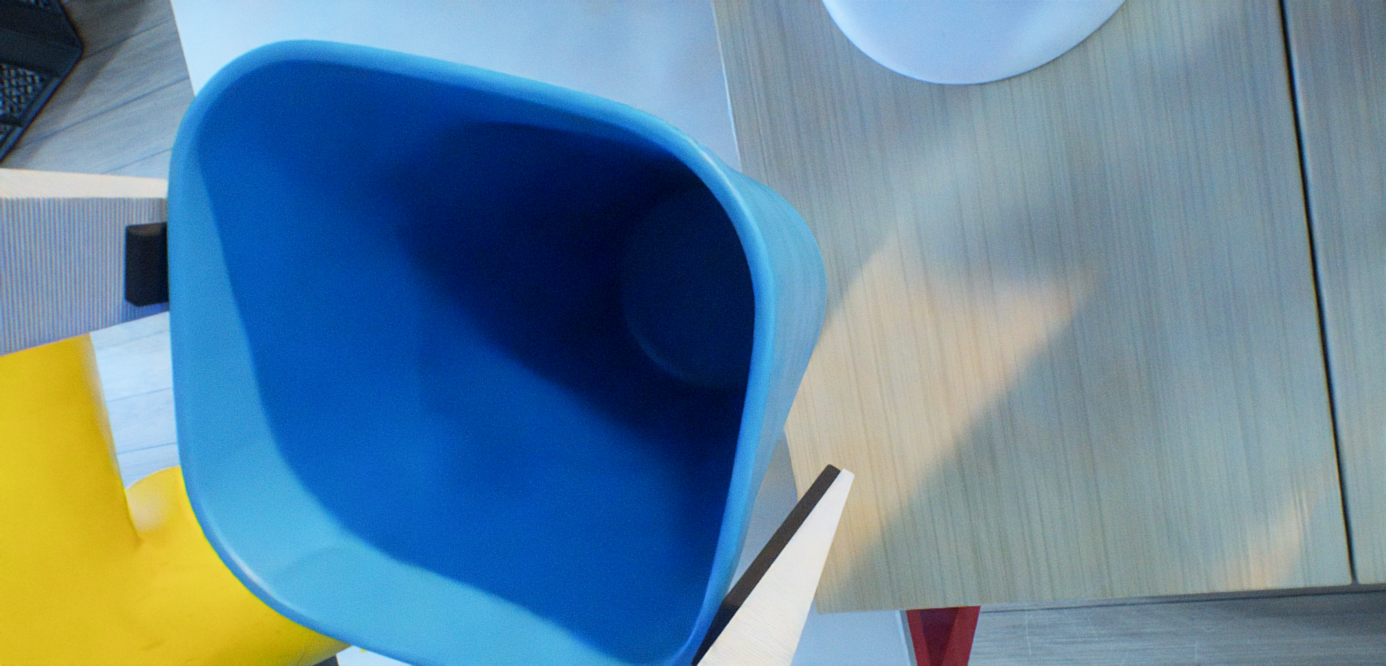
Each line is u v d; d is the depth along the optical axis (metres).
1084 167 0.254
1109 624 1.018
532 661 0.089
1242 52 0.236
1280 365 0.243
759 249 0.067
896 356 0.280
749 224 0.067
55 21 1.469
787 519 0.082
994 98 0.260
